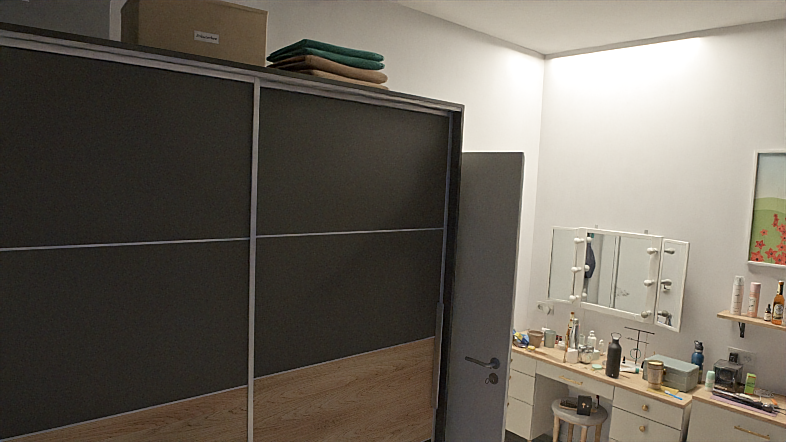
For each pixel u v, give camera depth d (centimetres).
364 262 203.9
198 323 158.1
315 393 194.5
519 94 356.1
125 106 138.4
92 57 131.6
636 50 320.3
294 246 182.4
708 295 291.9
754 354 273.1
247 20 170.8
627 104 326.1
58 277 131.7
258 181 170.9
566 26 301.6
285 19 235.2
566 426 364.5
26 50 122.0
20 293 126.2
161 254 148.8
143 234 144.9
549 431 373.9
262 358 178.2
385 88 213.3
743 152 276.3
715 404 251.8
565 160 361.4
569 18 286.5
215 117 155.3
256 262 173.3
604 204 340.0
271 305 178.6
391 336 217.5
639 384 286.1
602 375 298.5
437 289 233.3
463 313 242.5
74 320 135.1
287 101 174.9
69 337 134.6
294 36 239.1
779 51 261.1
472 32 318.7
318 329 192.6
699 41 291.6
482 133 334.1
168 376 153.3
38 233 127.7
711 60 287.1
